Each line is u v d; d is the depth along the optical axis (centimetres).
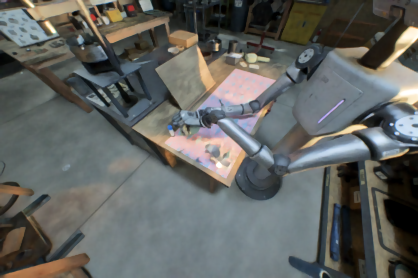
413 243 80.0
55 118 200.0
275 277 105.0
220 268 107.5
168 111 92.8
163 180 148.2
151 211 130.3
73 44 64.8
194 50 93.4
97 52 62.0
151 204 133.9
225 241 117.7
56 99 225.3
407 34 32.6
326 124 51.4
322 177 153.3
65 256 110.0
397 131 33.8
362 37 342.2
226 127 50.1
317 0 311.2
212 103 98.4
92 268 106.3
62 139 178.0
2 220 112.5
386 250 77.8
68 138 179.1
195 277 104.3
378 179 102.8
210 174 66.8
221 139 79.4
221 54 147.3
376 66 38.3
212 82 110.7
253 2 231.6
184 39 148.8
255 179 136.7
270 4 242.0
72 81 97.7
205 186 145.2
